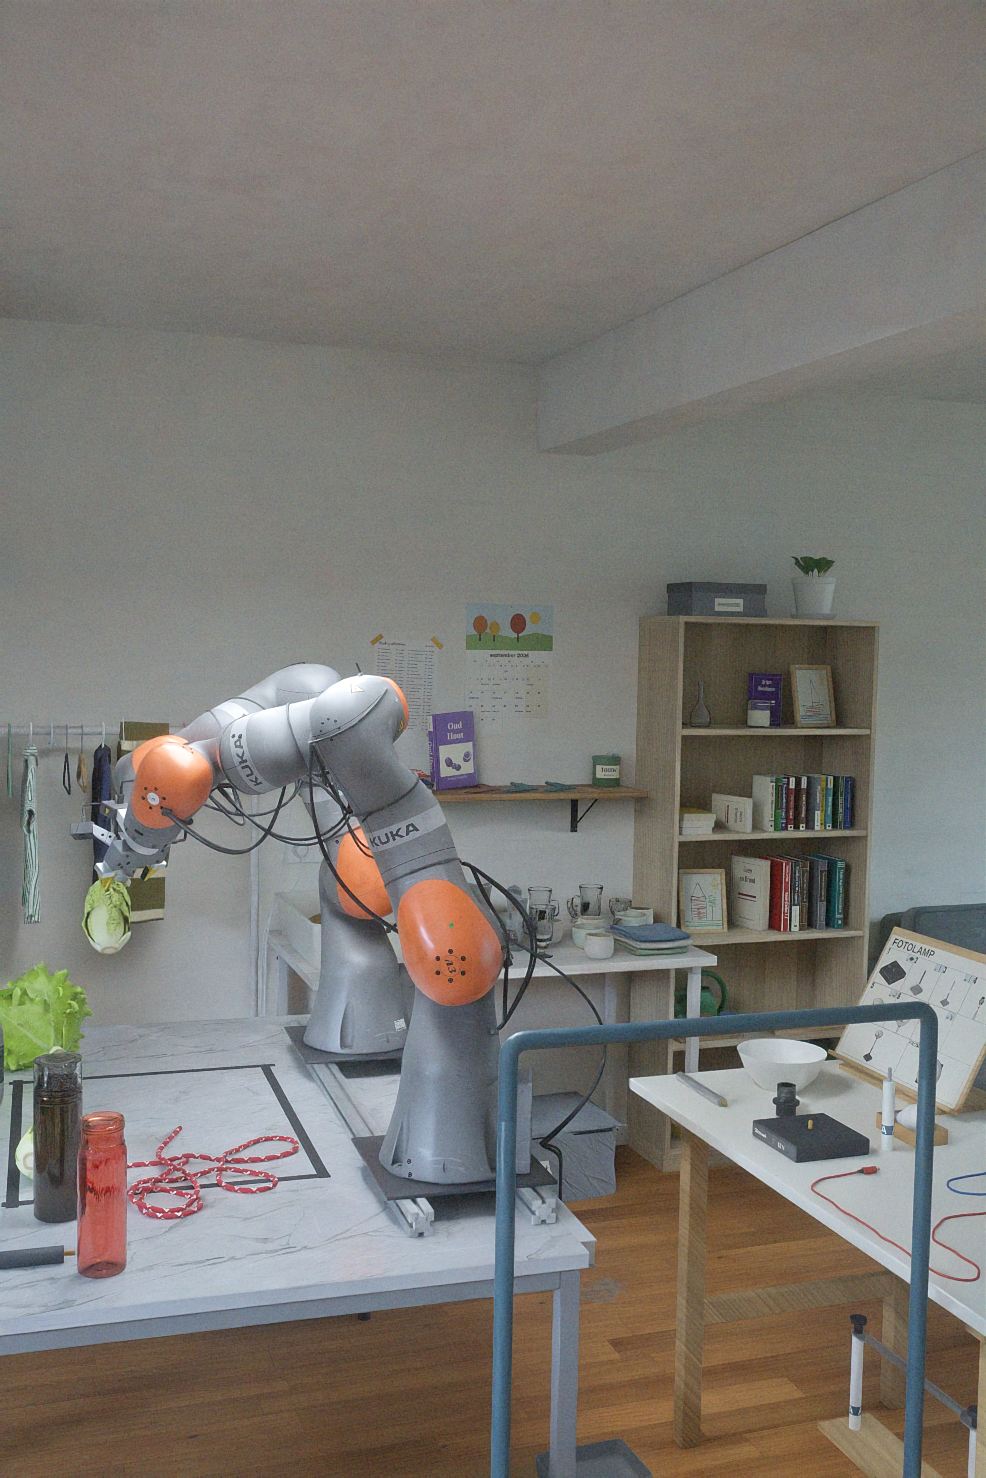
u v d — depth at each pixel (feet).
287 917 13.980
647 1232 13.755
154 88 7.809
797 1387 10.909
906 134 8.287
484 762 15.352
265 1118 9.107
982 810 17.533
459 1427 10.262
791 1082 9.913
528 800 15.548
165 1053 10.498
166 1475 9.604
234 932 14.579
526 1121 7.828
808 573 16.048
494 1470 6.088
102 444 13.843
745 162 8.813
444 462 14.987
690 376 11.987
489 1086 7.808
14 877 13.836
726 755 16.273
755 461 16.191
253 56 7.357
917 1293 6.746
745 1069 10.147
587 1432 10.228
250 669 14.458
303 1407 10.491
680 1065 16.338
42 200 9.846
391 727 7.733
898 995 10.476
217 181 9.369
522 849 15.563
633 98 7.823
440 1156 7.667
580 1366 11.166
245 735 7.943
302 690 9.732
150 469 14.007
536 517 15.366
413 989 10.485
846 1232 7.714
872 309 9.541
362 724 7.552
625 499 15.694
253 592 14.417
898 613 16.949
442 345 14.359
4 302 12.869
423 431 14.891
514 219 10.079
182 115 8.203
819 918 15.923
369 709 7.599
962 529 17.170
